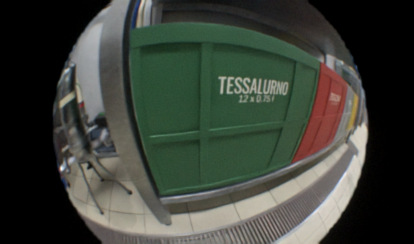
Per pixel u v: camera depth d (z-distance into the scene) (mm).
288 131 300
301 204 435
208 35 152
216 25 146
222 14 651
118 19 90
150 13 489
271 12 510
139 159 202
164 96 183
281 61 201
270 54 190
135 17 357
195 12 610
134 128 190
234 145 266
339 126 452
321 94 278
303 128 312
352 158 598
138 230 323
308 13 269
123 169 576
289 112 263
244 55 182
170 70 167
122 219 340
